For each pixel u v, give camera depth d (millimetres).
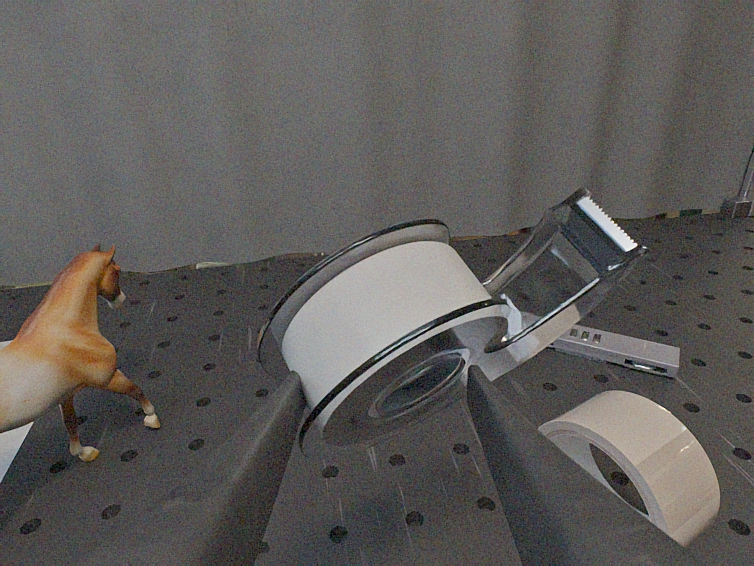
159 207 656
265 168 667
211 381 475
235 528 83
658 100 731
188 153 641
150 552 68
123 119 599
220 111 613
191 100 608
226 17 576
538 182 765
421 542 325
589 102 710
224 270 686
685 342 511
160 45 583
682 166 803
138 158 622
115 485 371
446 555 316
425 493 358
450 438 404
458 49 649
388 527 335
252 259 707
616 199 806
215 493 83
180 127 626
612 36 676
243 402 448
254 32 595
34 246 648
